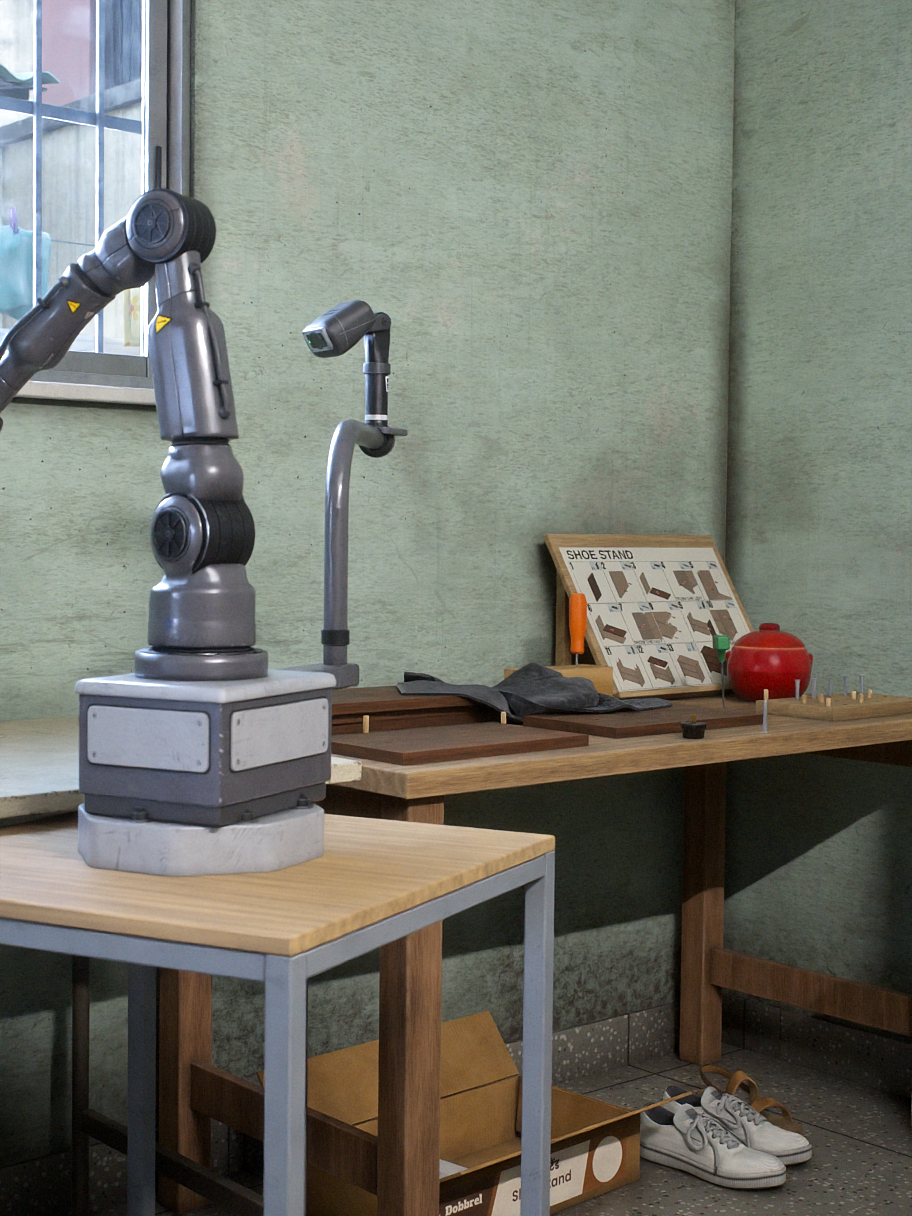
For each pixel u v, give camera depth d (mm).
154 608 1717
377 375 2184
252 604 1735
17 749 2250
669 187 3472
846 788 3406
